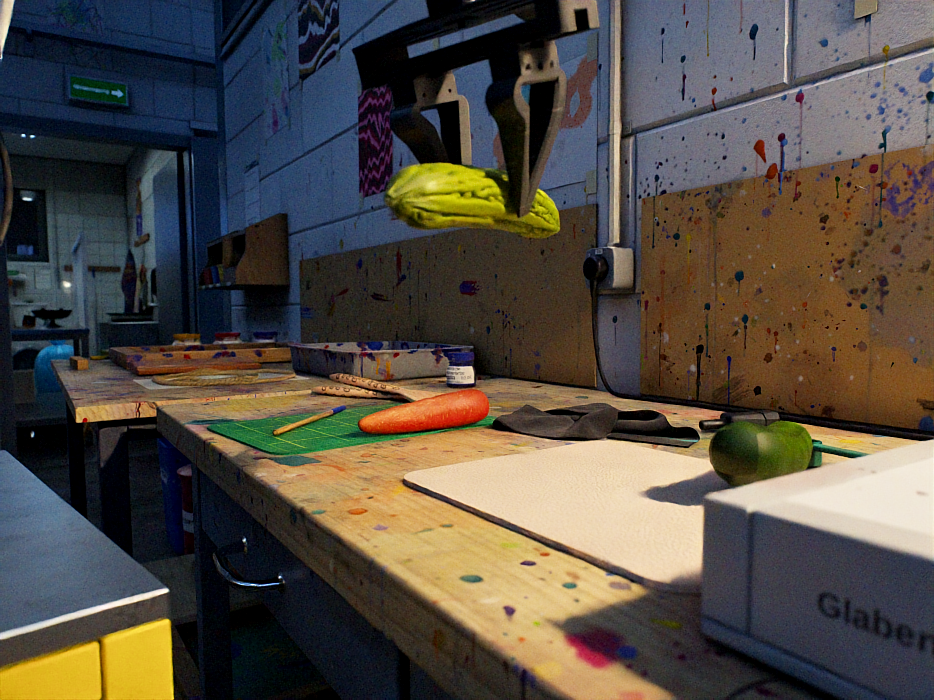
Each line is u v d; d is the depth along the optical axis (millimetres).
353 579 394
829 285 800
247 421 825
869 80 758
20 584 342
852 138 776
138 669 328
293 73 2316
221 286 2519
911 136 724
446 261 1523
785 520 240
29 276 7385
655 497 473
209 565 979
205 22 4531
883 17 742
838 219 788
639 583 335
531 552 379
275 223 2411
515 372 1325
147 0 4333
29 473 579
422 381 1299
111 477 1037
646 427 707
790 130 837
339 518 445
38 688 301
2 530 428
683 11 962
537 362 1266
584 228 1144
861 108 766
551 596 321
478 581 340
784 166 846
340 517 447
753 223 880
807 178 817
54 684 305
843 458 607
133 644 326
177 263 4818
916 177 717
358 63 412
